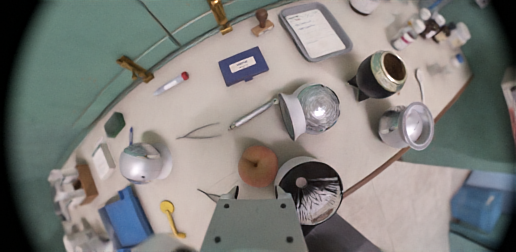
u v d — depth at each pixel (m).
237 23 0.348
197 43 0.344
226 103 0.331
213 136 0.327
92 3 0.113
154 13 0.209
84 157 0.344
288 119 0.314
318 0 0.346
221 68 0.324
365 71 0.228
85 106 0.269
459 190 1.031
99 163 0.309
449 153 0.563
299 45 0.313
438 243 1.016
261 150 0.260
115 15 0.160
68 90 0.194
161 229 0.314
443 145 0.597
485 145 0.325
